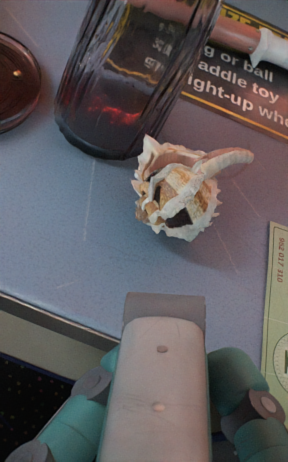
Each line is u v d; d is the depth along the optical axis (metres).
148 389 0.080
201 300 0.106
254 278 0.339
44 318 0.291
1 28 0.370
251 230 0.358
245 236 0.353
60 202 0.317
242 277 0.336
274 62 0.446
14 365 1.120
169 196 0.289
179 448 0.069
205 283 0.325
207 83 0.414
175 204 0.283
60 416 0.146
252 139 0.402
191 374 0.085
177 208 0.283
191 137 0.380
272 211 0.373
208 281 0.326
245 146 0.395
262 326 0.324
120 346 0.096
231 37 0.424
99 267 0.305
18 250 0.293
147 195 0.298
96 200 0.326
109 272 0.306
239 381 0.162
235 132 0.399
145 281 0.311
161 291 0.312
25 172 0.318
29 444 0.140
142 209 0.298
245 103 0.418
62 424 0.142
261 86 0.437
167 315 0.103
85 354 0.702
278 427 0.149
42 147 0.331
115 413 0.077
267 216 0.369
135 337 0.094
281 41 0.434
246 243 0.351
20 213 0.304
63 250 0.302
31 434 1.062
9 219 0.300
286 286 0.344
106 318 0.292
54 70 0.367
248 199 0.370
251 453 0.143
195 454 0.069
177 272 0.322
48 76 0.362
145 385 0.081
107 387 0.149
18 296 0.282
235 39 0.426
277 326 0.327
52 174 0.324
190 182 0.288
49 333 0.699
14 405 1.079
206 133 0.387
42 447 0.136
